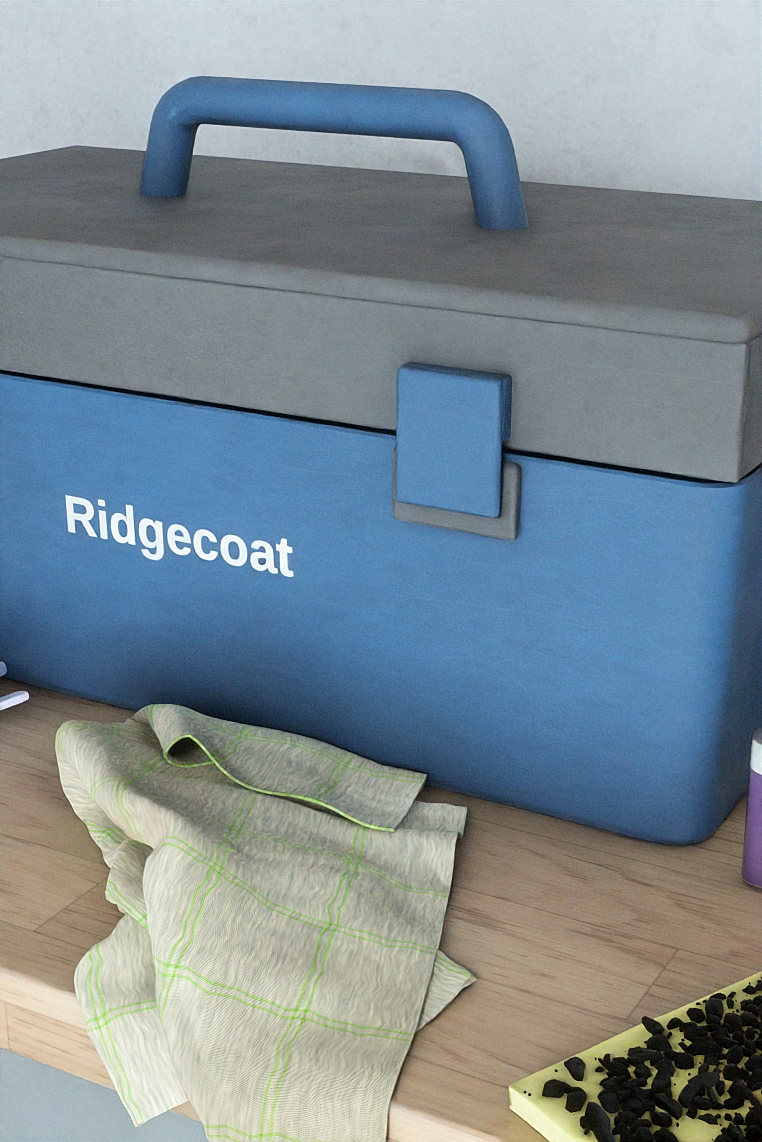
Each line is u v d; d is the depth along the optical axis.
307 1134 0.464
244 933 0.505
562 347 0.540
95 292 0.619
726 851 0.583
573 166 0.846
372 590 0.603
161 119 0.699
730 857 0.579
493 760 0.602
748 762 0.604
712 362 0.519
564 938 0.534
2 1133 0.563
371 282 0.566
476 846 0.586
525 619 0.577
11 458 0.662
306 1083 0.468
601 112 0.832
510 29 0.841
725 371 0.518
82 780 0.575
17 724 0.671
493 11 0.842
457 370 0.557
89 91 0.965
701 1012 0.483
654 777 0.574
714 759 0.571
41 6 0.964
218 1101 0.471
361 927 0.520
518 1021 0.495
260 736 0.623
